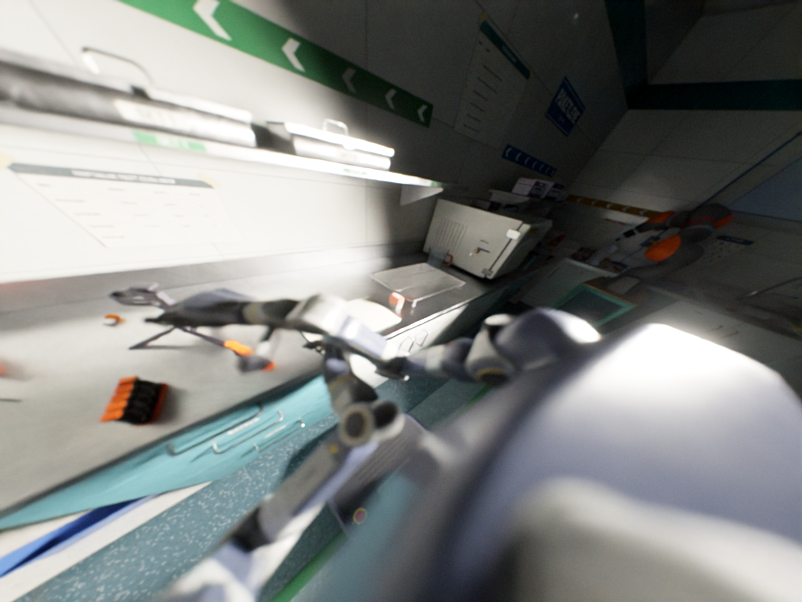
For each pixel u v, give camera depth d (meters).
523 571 0.053
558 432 0.086
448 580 0.050
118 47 0.342
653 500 0.071
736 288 1.676
